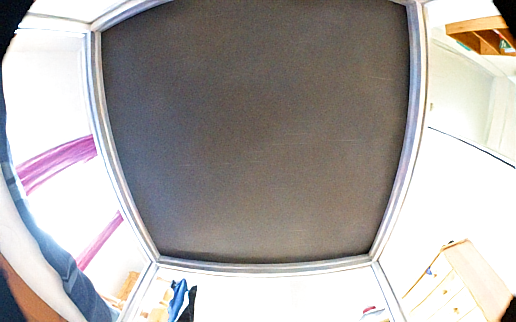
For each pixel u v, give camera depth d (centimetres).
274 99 38.7
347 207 50.0
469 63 157.0
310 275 57.4
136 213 52.5
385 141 41.3
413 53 29.8
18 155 77.1
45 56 89.2
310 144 42.6
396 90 35.7
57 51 105.4
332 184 46.9
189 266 59.4
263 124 41.1
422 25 23.9
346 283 278.3
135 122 41.0
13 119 65.3
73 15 17.9
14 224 15.0
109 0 80.0
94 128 37.0
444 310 56.9
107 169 42.8
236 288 255.3
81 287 30.6
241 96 38.6
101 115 37.9
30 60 68.6
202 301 228.3
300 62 35.0
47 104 113.0
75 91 157.5
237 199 49.5
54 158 127.0
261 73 36.4
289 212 50.9
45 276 20.7
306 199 49.0
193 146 43.6
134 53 33.4
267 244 56.6
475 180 79.8
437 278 74.7
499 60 89.0
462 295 48.0
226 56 34.9
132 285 218.3
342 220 52.0
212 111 40.0
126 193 48.7
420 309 79.5
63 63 122.5
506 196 47.9
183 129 41.9
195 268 58.7
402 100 36.5
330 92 37.4
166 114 40.3
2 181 12.8
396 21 28.0
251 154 44.1
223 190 48.5
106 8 23.3
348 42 32.2
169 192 49.6
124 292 201.6
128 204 48.9
